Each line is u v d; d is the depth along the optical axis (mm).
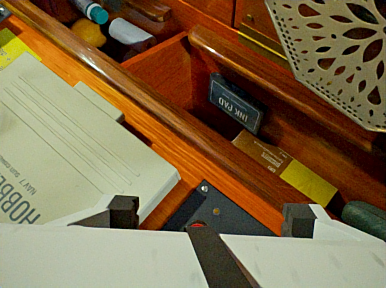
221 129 673
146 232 104
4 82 353
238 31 464
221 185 315
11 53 408
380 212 495
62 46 395
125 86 361
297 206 148
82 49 388
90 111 328
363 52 282
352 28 274
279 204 293
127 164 299
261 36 443
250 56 477
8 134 323
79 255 90
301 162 566
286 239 103
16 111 336
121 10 633
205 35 500
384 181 467
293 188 297
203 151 323
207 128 330
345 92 320
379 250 98
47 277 81
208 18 490
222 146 321
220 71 552
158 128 347
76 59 388
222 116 639
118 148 308
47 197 292
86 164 304
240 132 633
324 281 84
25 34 420
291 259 92
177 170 295
